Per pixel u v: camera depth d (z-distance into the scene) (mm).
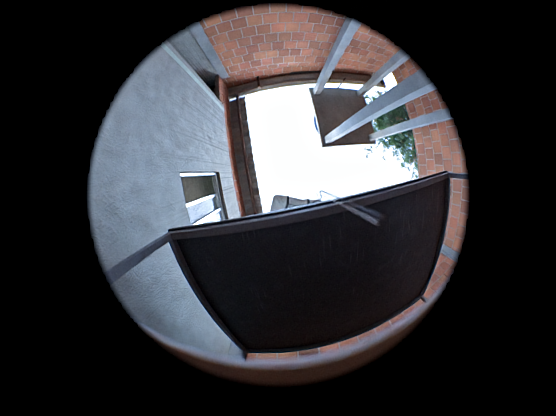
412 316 75
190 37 848
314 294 639
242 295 640
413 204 567
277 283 624
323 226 579
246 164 2760
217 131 1895
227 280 624
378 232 587
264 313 664
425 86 416
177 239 593
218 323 653
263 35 1175
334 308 664
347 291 642
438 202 567
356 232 585
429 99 1041
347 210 569
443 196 561
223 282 627
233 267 610
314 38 1264
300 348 731
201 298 614
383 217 197
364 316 699
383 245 599
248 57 1647
